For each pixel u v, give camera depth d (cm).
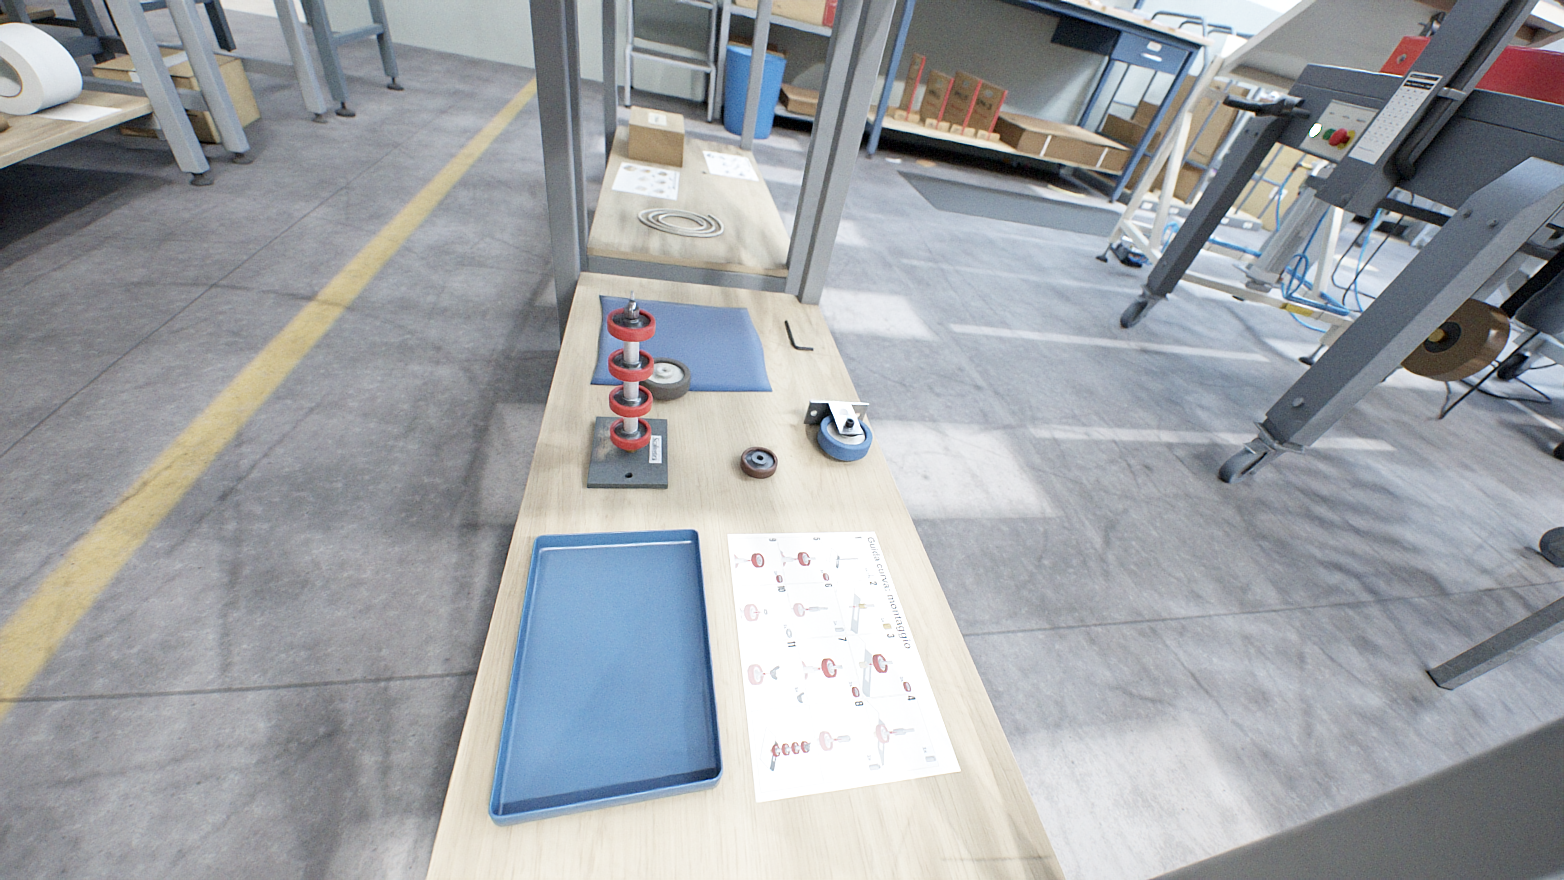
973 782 45.4
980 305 172.8
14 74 104.2
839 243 189.9
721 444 71.2
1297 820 66.4
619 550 55.5
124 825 45.5
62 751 48.1
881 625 55.2
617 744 42.1
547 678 44.8
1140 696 75.6
